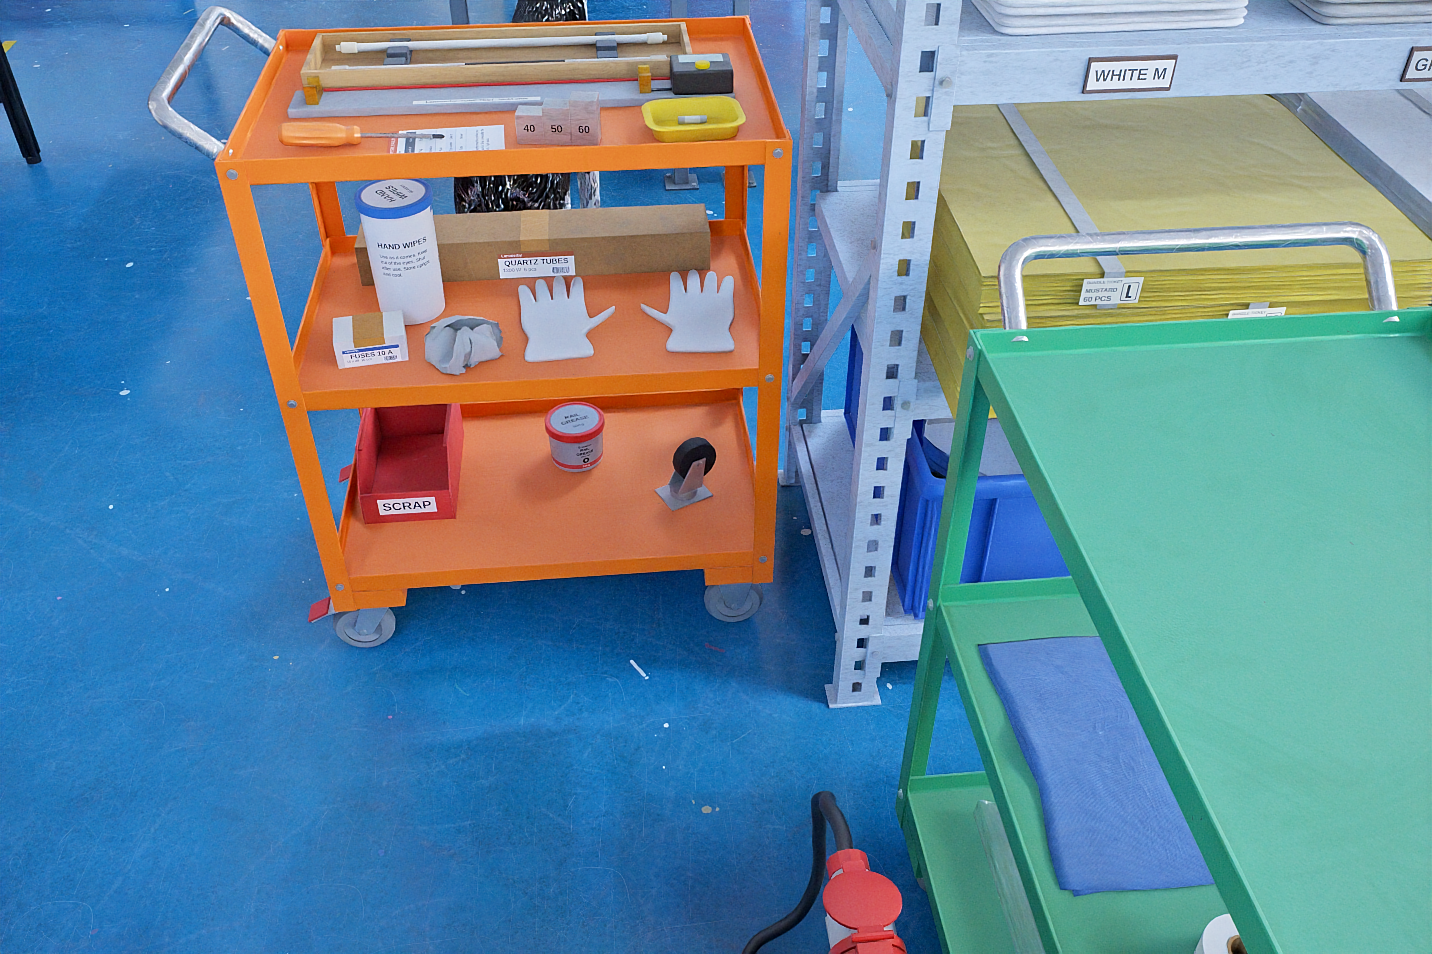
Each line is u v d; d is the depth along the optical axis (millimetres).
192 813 1812
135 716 1953
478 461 2188
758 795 1841
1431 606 942
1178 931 1102
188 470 2436
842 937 1128
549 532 2042
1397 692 875
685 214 2020
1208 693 874
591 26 1832
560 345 1829
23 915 1682
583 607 2145
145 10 4528
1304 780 816
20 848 1764
